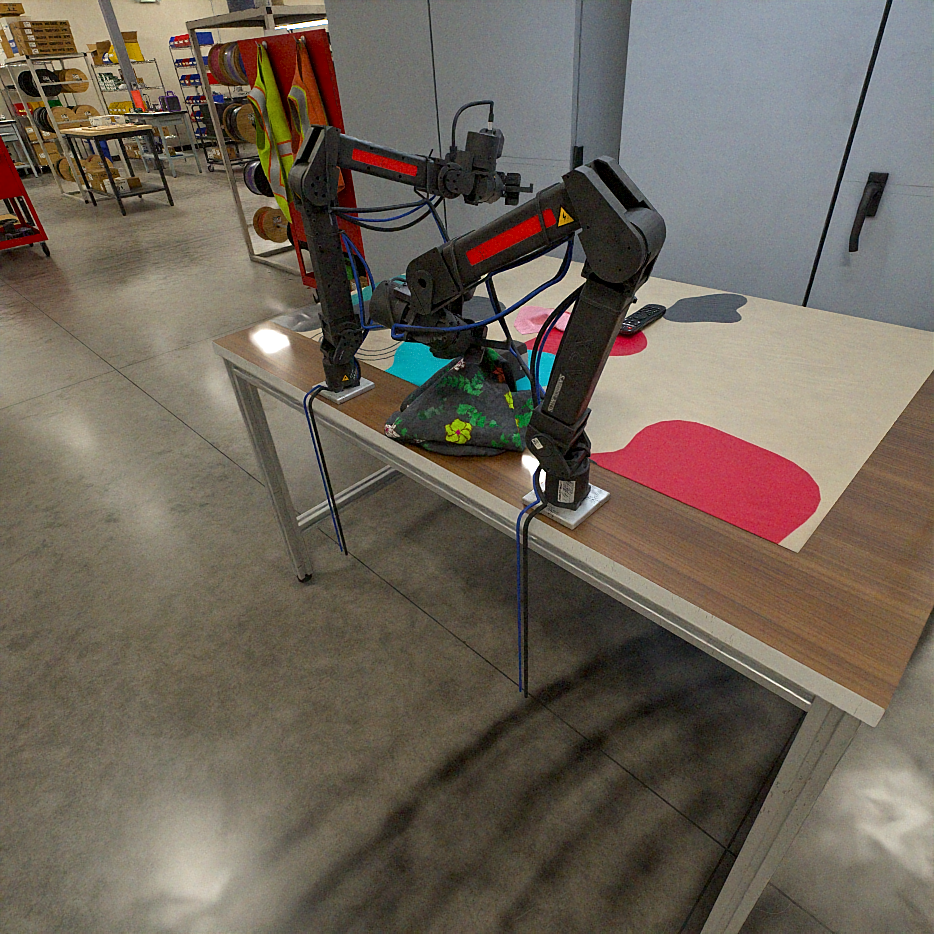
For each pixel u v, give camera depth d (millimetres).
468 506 957
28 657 1728
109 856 1272
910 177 1288
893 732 1387
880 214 1355
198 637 1750
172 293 4515
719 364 1170
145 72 11800
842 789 1291
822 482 848
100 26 11052
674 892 1155
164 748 1468
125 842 1293
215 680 1623
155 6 11521
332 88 2838
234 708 1548
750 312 1376
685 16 1452
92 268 5262
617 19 1759
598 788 1324
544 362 1227
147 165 10201
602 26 1726
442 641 1683
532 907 1149
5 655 1740
